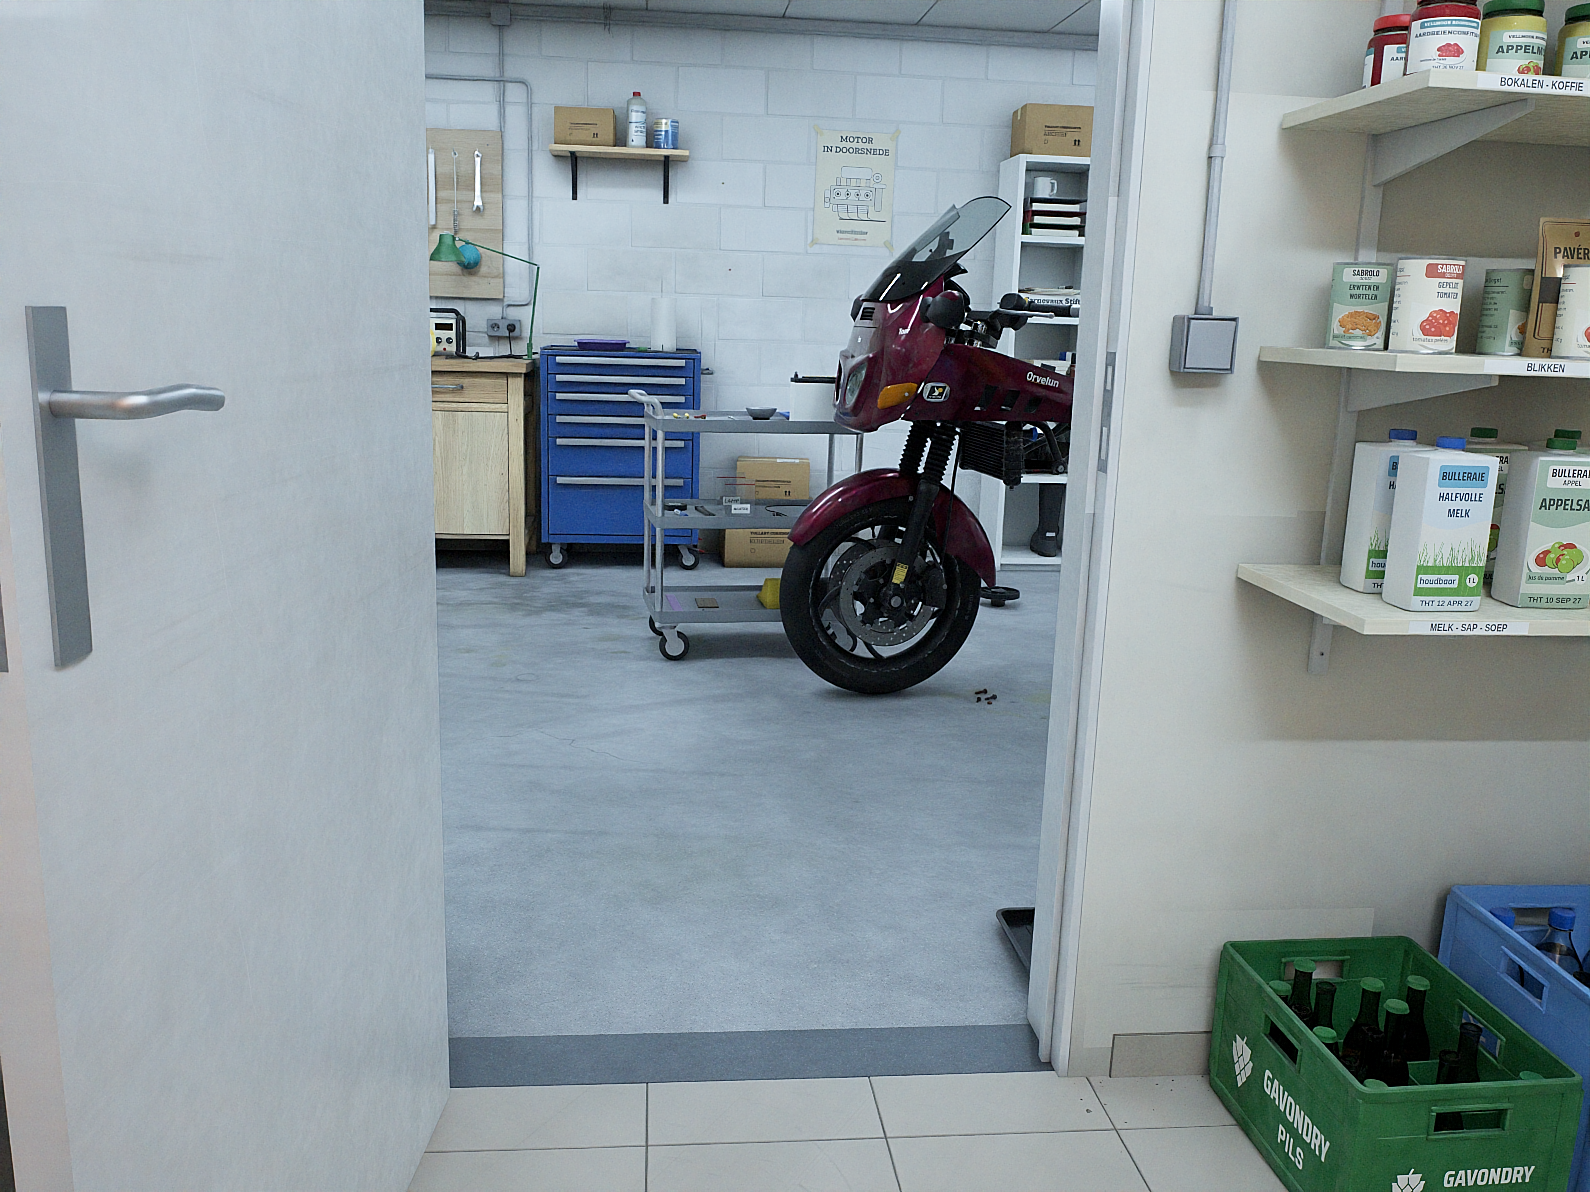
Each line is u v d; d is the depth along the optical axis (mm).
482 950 2372
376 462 1494
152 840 988
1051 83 6100
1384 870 2012
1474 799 2002
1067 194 6200
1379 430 1864
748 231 6099
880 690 4050
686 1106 1925
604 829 2947
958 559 4017
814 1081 1999
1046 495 6176
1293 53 1743
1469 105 1516
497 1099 1925
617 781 3251
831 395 4336
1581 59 1649
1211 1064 2005
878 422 3678
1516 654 1959
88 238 871
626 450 5761
